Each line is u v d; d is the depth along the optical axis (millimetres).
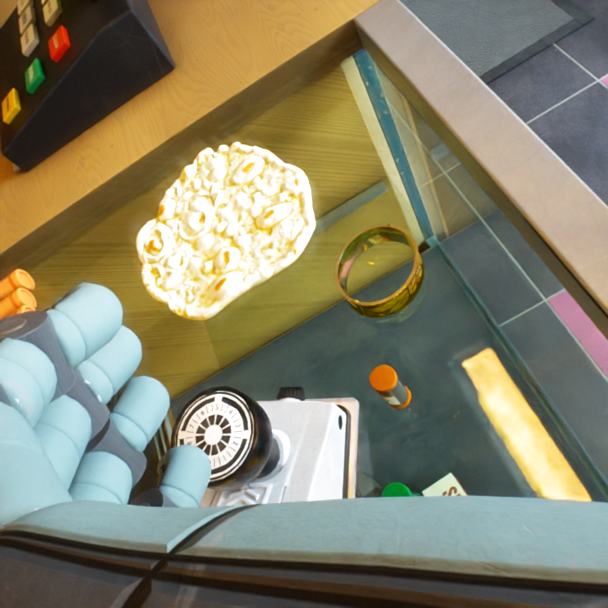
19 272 553
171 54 653
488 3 1809
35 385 94
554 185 387
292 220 458
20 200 646
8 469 62
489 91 445
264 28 602
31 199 637
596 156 1429
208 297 457
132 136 611
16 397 89
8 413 78
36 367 97
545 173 394
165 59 621
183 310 461
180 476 163
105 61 598
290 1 606
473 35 1773
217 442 275
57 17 655
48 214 611
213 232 488
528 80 1618
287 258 442
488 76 1677
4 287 544
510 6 1765
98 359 139
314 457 312
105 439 146
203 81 604
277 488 301
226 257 464
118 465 144
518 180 400
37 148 646
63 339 108
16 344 97
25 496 58
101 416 136
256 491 304
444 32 1829
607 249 353
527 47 1667
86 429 127
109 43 584
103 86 619
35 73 622
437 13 1881
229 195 501
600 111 1481
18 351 96
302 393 367
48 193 629
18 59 697
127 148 605
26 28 700
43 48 653
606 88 1504
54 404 123
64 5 656
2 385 88
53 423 119
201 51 631
